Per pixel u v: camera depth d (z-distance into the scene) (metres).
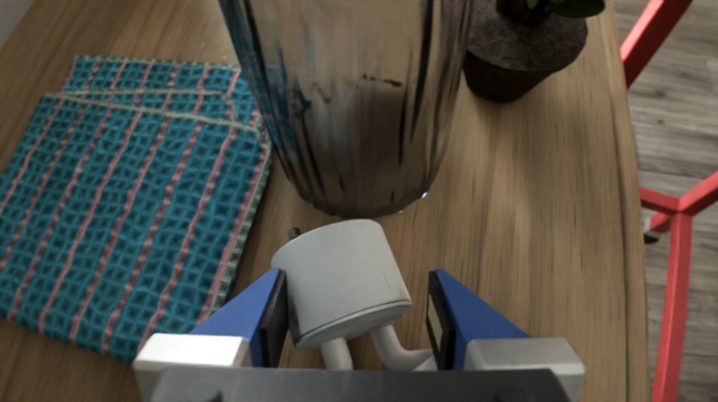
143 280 0.178
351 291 0.130
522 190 0.192
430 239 0.187
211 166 0.198
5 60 0.265
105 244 0.187
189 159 0.201
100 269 0.182
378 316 0.132
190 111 0.217
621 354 0.159
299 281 0.136
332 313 0.128
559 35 0.174
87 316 0.172
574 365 0.082
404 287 0.144
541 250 0.180
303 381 0.072
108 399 0.169
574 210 0.186
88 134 0.214
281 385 0.071
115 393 0.170
